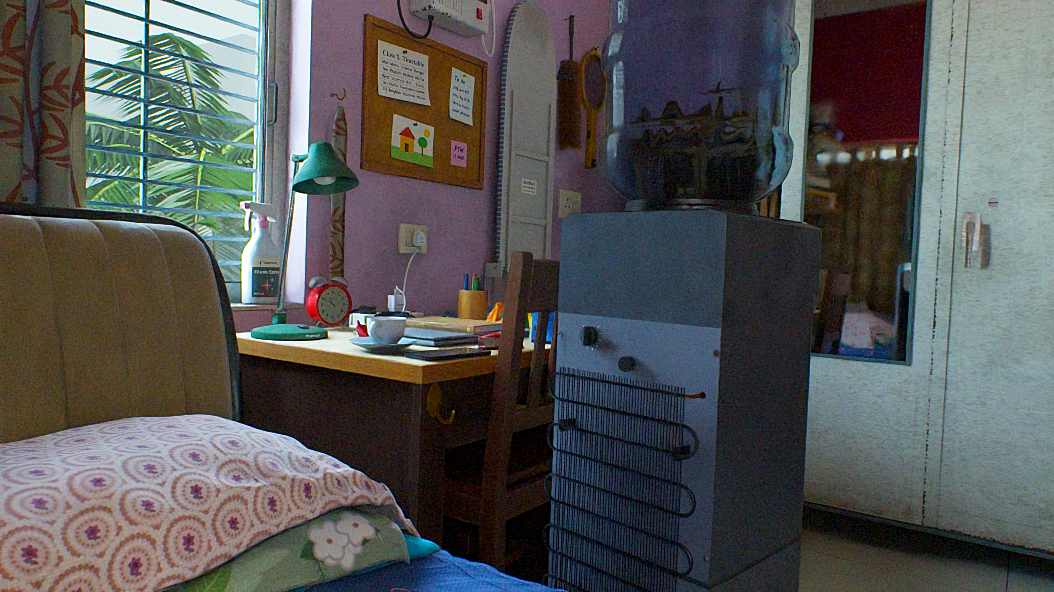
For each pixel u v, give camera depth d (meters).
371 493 0.934
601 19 2.978
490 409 1.416
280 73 1.840
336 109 1.886
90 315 1.072
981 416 2.081
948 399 2.131
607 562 0.970
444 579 0.888
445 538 1.949
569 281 1.018
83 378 1.045
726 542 0.883
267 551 0.794
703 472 0.865
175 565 0.701
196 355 1.186
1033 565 2.180
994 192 2.060
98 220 1.151
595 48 2.907
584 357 0.998
